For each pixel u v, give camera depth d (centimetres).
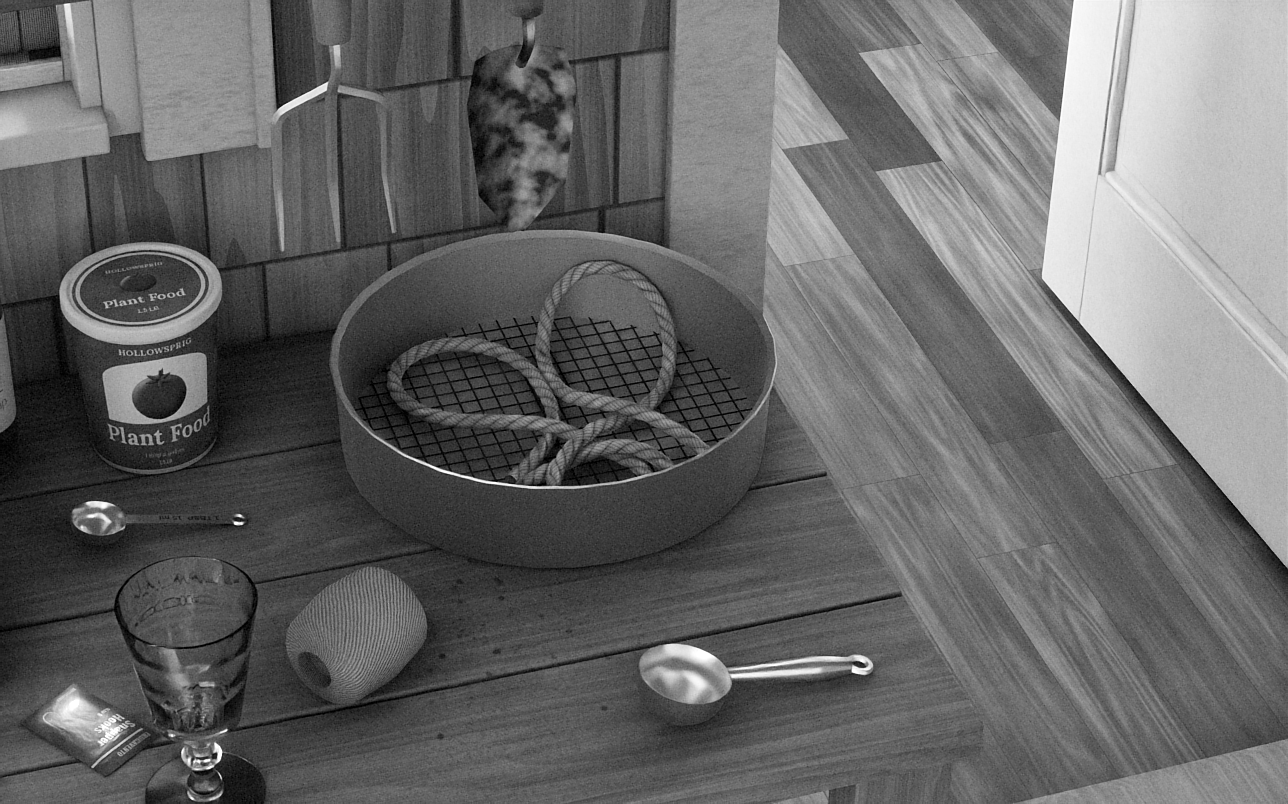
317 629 186.2
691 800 185.2
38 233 213.0
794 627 197.5
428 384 218.8
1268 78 324.2
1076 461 358.7
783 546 204.6
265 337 224.8
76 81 206.5
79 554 202.3
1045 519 349.3
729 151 226.8
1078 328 382.0
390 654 187.7
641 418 212.0
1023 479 355.5
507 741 187.8
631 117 223.9
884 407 367.0
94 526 204.0
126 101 207.7
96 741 186.4
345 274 223.8
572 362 221.5
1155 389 363.9
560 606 198.9
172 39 204.9
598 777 185.3
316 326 225.7
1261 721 320.7
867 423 364.2
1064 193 377.6
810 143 418.5
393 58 214.2
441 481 198.9
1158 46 347.0
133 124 209.0
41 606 197.7
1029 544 345.3
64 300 203.6
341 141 216.8
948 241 398.3
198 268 207.5
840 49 441.0
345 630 186.1
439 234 224.5
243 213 217.7
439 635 196.2
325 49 211.9
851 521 207.0
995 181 411.2
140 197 214.0
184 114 208.7
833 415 365.4
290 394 218.2
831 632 197.1
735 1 218.9
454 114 218.7
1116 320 370.5
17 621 196.4
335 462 211.5
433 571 201.6
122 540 203.7
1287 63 319.6
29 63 208.5
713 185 228.1
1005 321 383.0
